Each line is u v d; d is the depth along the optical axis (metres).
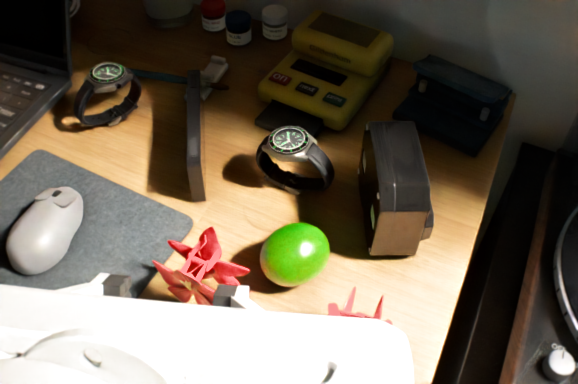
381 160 0.512
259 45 0.782
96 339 0.162
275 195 0.607
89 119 0.654
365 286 0.537
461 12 0.713
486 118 0.653
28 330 0.190
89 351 0.185
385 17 0.765
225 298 0.258
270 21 0.762
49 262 0.530
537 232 0.628
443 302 0.527
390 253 0.543
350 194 0.611
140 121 0.678
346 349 0.197
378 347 0.199
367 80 0.691
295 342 0.199
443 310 0.521
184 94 0.712
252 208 0.595
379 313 0.462
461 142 0.647
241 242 0.567
